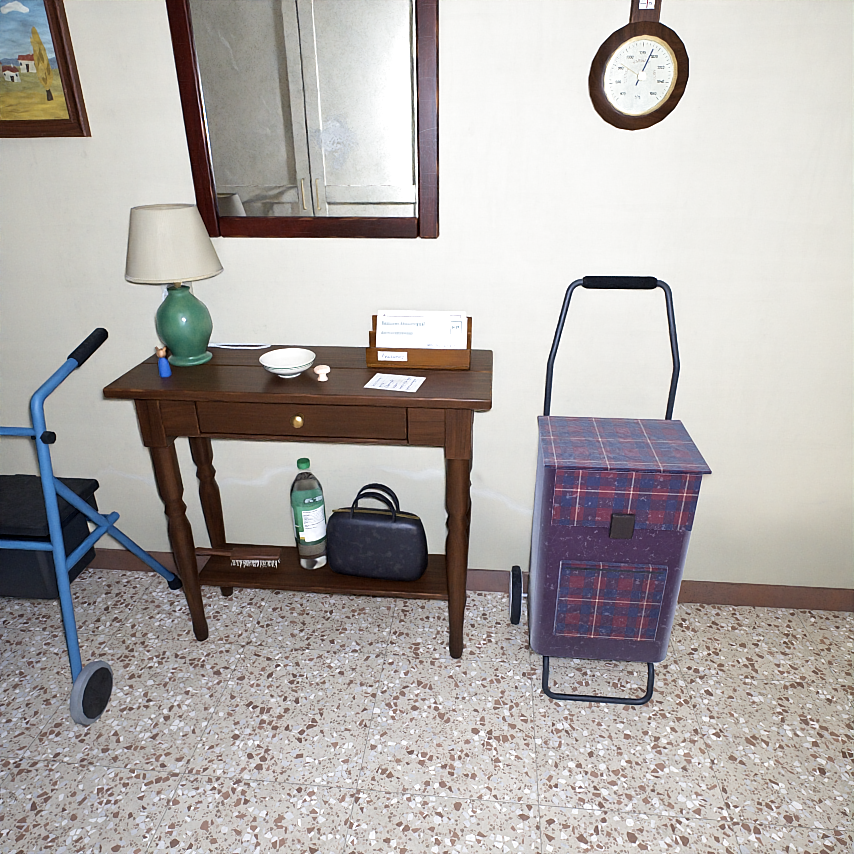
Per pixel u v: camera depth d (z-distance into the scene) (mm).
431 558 1839
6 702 1635
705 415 1699
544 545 1476
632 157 1453
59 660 1764
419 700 1631
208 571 1795
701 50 1352
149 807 1379
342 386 1436
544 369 1689
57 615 1927
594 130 1437
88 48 1468
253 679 1698
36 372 1845
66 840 1315
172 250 1415
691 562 1900
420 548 1699
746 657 1750
